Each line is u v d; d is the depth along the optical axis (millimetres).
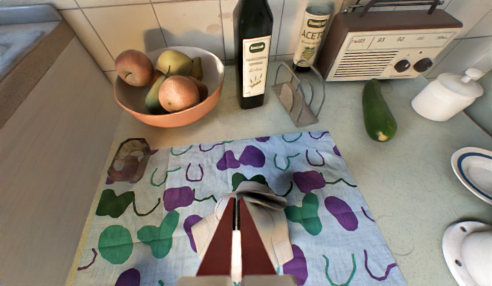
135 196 319
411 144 370
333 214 295
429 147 365
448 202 303
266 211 222
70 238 355
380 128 336
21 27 378
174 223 293
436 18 382
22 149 291
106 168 353
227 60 534
